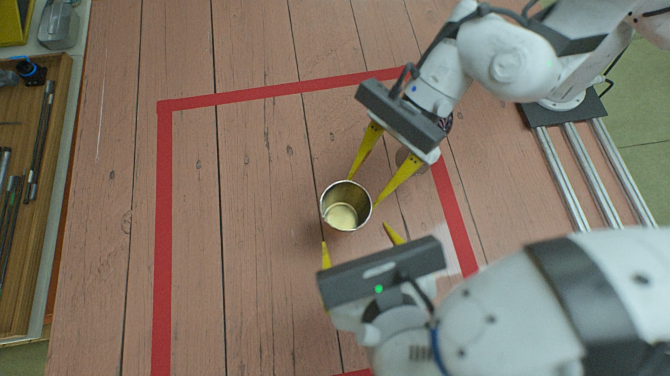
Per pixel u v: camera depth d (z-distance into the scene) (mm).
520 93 392
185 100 881
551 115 819
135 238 753
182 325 687
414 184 789
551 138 826
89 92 894
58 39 1333
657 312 181
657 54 1874
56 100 1244
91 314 698
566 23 445
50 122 1211
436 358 235
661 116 1736
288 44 944
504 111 856
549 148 798
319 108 867
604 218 746
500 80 395
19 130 1237
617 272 195
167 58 931
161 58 932
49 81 1302
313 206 773
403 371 291
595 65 705
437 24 961
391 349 312
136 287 715
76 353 672
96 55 938
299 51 934
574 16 436
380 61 918
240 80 902
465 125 843
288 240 746
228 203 779
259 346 671
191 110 870
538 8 976
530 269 221
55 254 1440
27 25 1412
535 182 786
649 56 1870
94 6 1003
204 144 835
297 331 680
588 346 184
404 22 966
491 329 214
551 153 793
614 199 769
